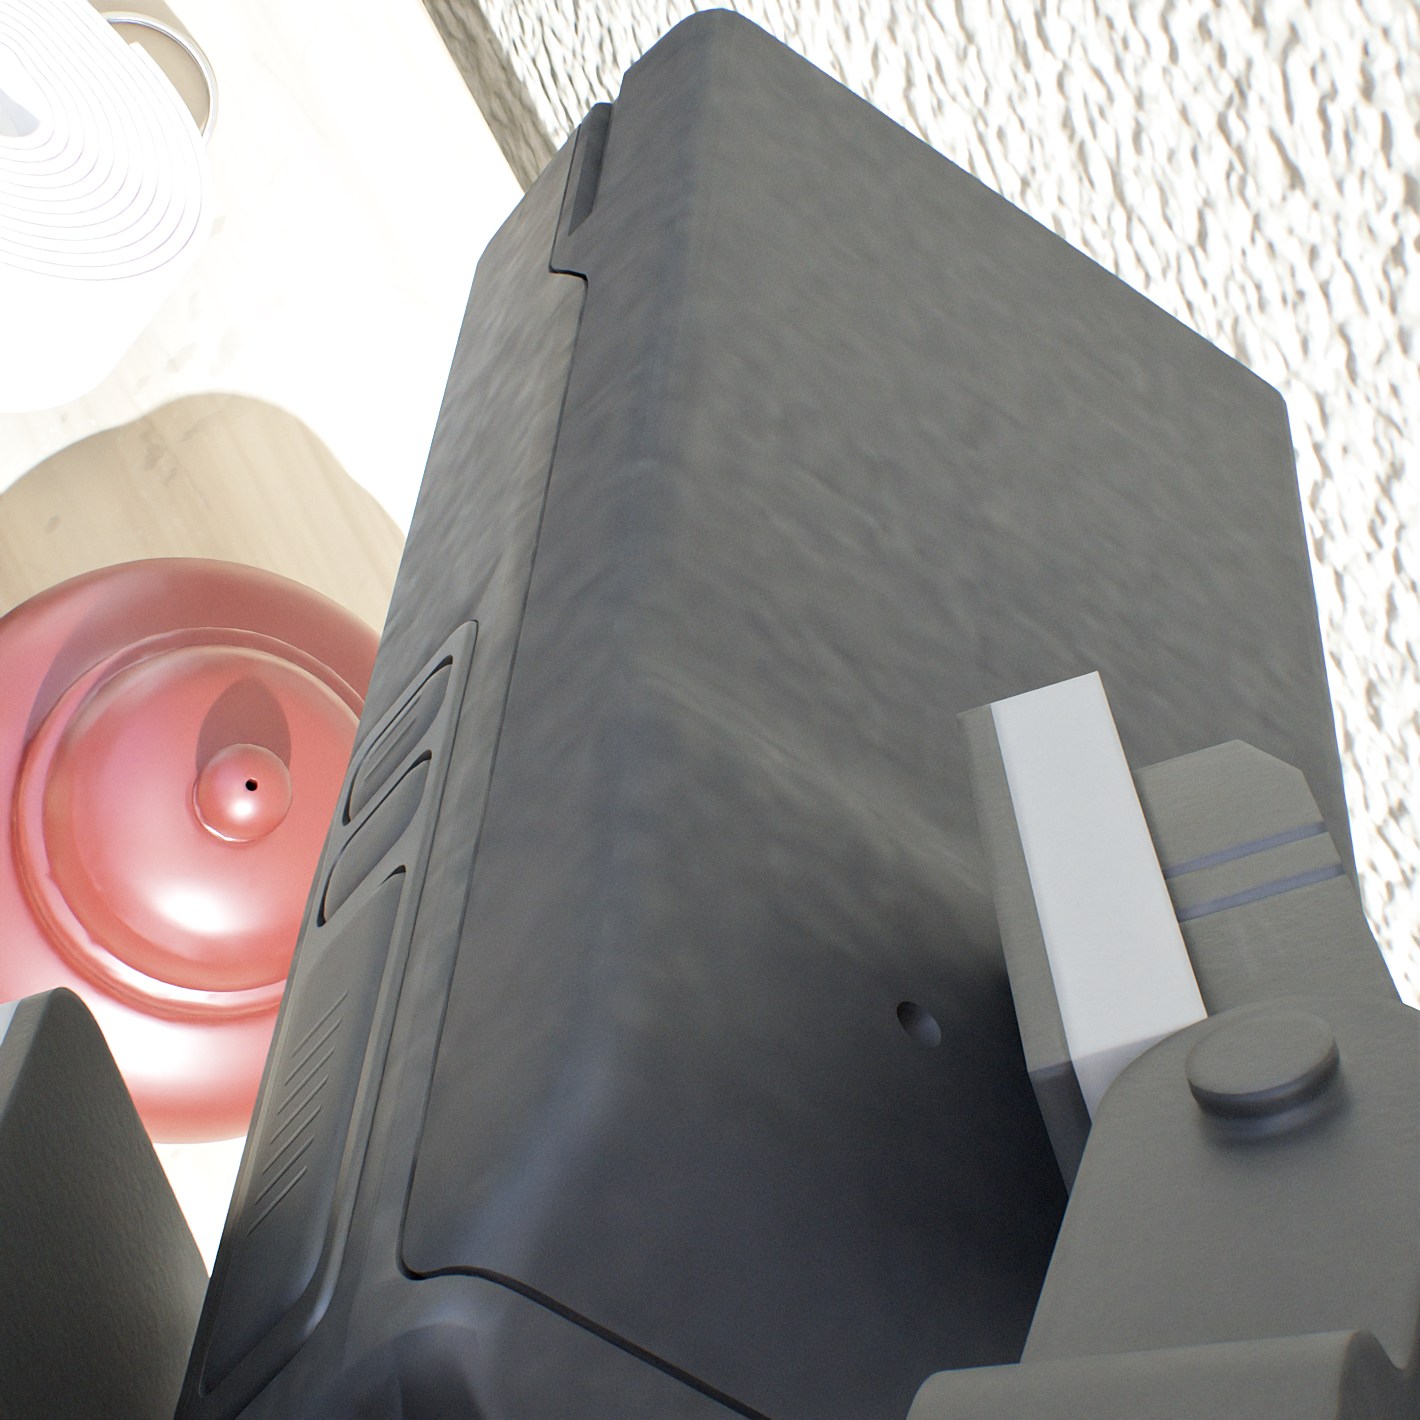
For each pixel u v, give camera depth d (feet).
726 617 0.547
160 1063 1.670
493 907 0.490
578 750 0.504
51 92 1.764
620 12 2.076
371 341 1.935
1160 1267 0.333
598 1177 0.432
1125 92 1.630
